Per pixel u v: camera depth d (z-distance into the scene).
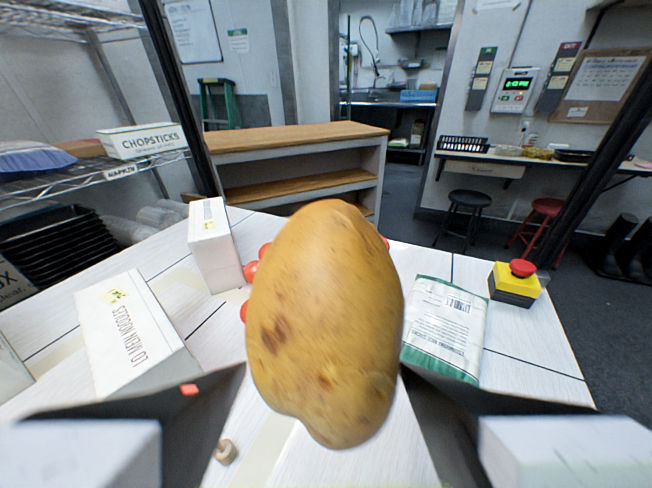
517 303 0.459
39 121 0.863
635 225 1.616
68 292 0.515
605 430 0.053
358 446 0.093
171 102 1.246
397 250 0.625
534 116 1.656
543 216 1.957
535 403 0.066
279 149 1.411
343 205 0.112
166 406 0.062
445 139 1.887
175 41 2.472
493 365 0.369
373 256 0.099
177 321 0.447
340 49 4.001
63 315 0.463
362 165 1.998
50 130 0.893
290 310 0.087
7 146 0.639
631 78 1.389
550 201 1.673
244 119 2.642
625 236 1.666
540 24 1.428
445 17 3.034
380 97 4.094
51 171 0.654
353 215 0.108
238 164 1.615
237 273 0.497
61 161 0.661
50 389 0.350
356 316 0.084
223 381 0.086
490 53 1.578
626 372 1.139
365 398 0.083
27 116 0.838
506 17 1.469
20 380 0.341
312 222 0.102
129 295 0.314
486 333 0.416
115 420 0.056
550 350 0.388
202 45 2.373
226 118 2.734
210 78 2.394
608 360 1.189
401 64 3.670
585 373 1.138
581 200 0.422
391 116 3.758
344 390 0.081
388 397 0.091
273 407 0.095
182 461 0.061
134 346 0.252
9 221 0.709
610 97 1.460
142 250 0.643
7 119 0.801
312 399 0.084
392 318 0.093
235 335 0.420
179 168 1.367
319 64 2.039
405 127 4.226
